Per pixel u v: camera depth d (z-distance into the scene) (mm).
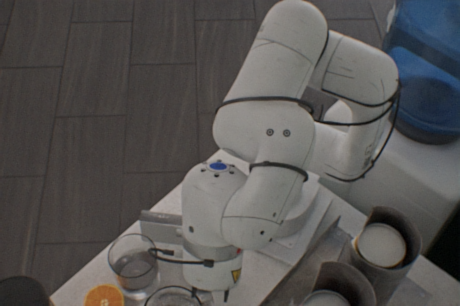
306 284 1065
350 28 2846
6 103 2470
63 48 2681
